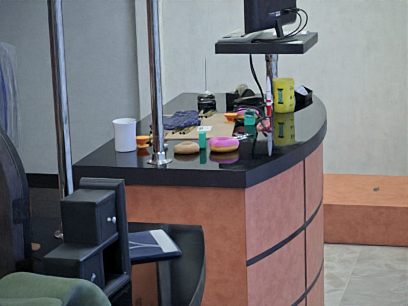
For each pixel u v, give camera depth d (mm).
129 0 6351
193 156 3571
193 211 3459
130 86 6474
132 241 2694
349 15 6029
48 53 6566
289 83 4184
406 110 6067
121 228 2402
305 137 3784
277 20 4321
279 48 4253
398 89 6052
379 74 6061
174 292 2357
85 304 2092
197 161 3503
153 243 2664
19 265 2318
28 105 6682
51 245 2707
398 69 6026
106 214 2353
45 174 6755
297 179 3711
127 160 3550
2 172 2280
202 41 6291
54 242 2730
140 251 2611
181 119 4045
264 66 6227
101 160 3563
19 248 2314
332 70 6127
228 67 6286
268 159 3494
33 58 6600
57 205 6388
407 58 5998
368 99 6110
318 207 4041
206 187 3428
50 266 2259
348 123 6173
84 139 6634
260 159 3498
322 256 4183
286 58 6182
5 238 2312
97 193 2365
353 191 5675
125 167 3465
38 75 6617
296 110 4253
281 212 3606
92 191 2385
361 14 6010
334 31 6073
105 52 6466
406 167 6142
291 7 4403
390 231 5414
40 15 6523
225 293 3495
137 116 6506
